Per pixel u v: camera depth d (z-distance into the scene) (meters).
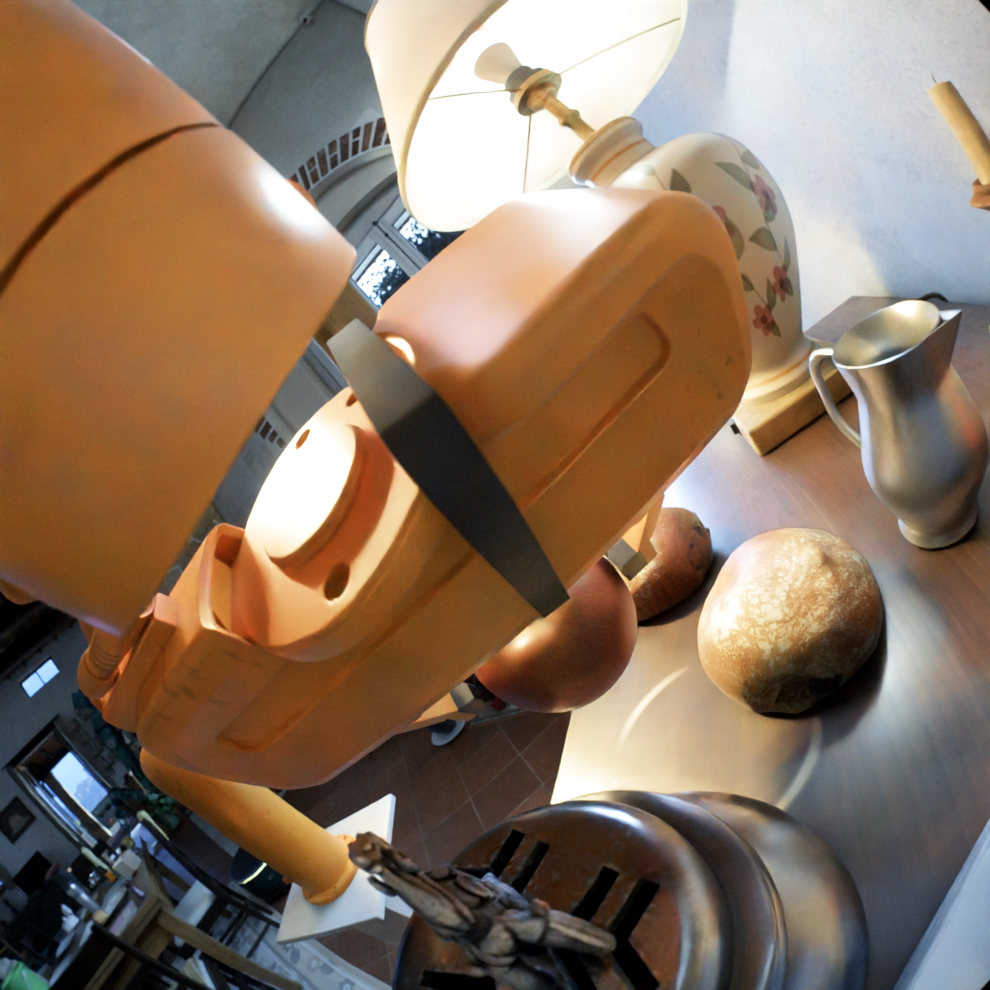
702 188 0.217
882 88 0.099
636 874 0.051
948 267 0.171
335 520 0.065
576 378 0.071
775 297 0.256
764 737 0.138
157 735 0.070
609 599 0.130
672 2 0.172
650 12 0.203
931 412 0.094
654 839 0.057
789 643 0.128
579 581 0.134
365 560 0.058
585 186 1.463
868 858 0.057
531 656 0.127
